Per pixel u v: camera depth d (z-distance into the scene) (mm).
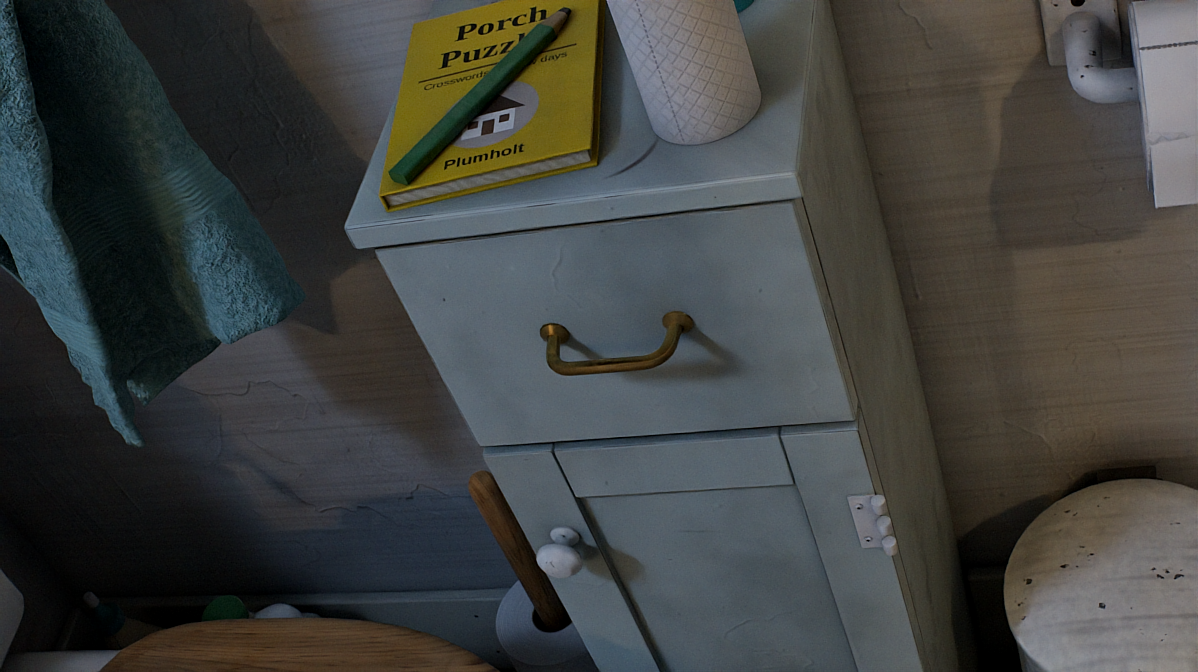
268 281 1084
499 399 1003
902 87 1051
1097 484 1258
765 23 920
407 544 1544
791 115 853
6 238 1014
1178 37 879
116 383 1143
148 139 1016
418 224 895
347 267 1271
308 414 1421
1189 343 1172
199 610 1684
